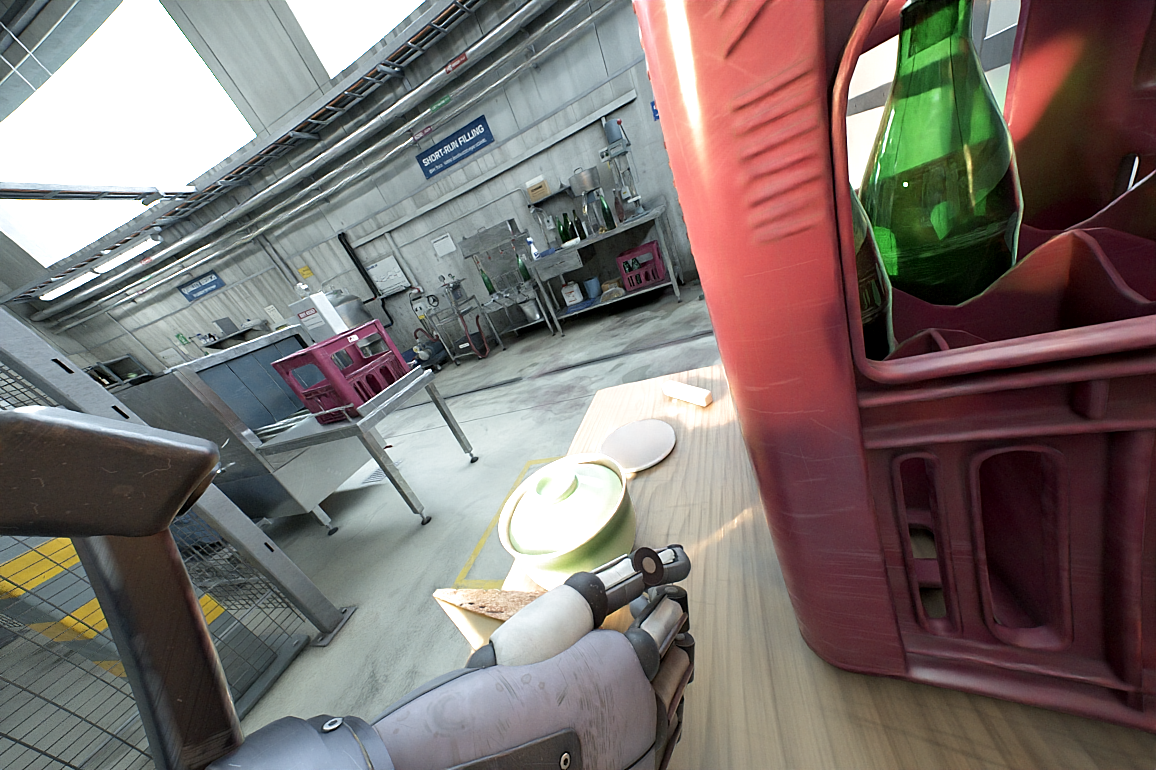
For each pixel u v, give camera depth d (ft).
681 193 0.464
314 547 7.353
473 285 16.549
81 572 4.101
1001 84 1.850
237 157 16.778
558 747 0.337
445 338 18.372
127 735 5.261
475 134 13.622
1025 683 0.651
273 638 5.502
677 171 0.451
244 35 14.410
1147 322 0.421
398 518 7.081
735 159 0.402
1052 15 1.172
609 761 0.359
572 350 12.038
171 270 21.071
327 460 7.612
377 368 6.422
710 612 0.924
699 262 0.492
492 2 11.865
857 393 0.508
